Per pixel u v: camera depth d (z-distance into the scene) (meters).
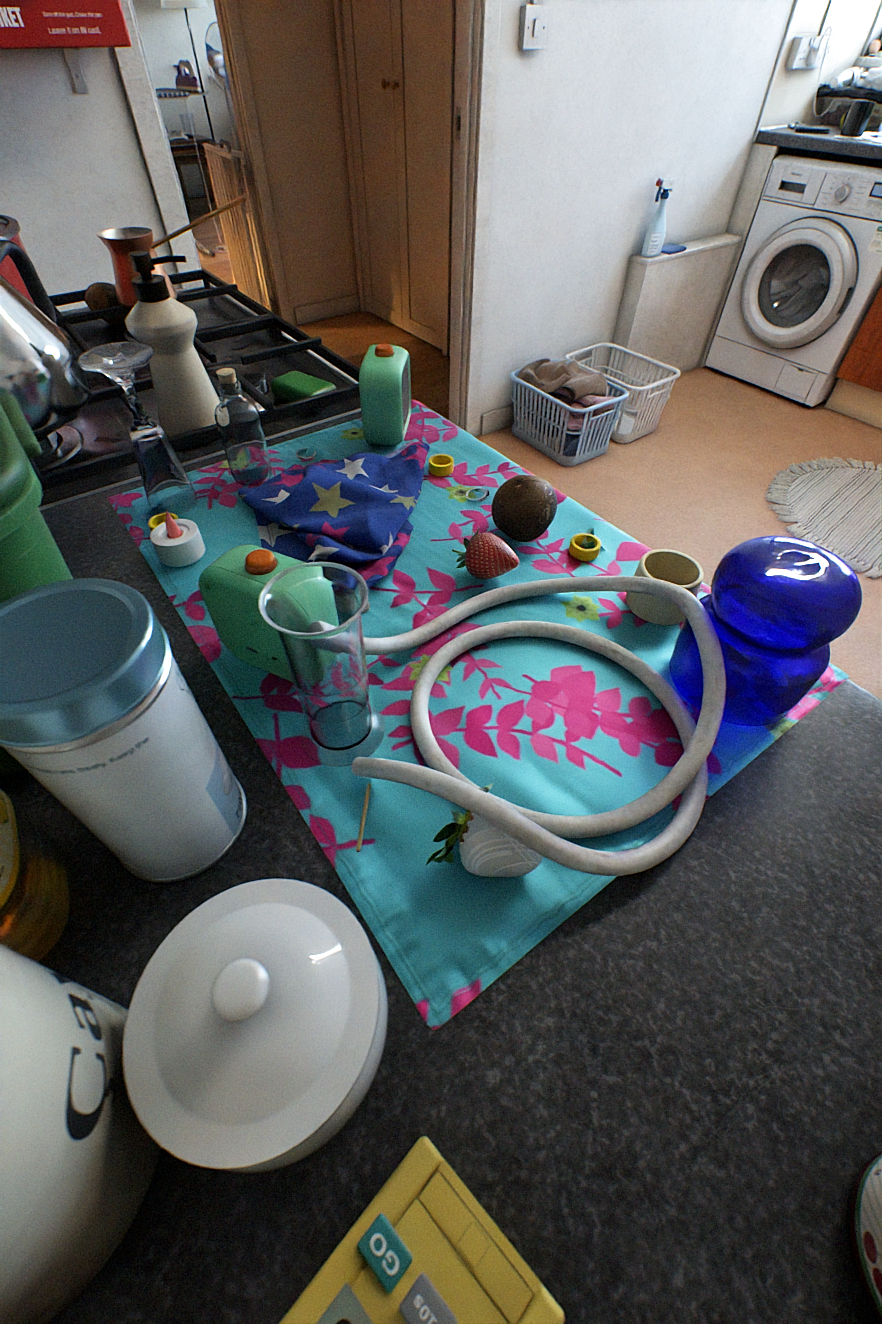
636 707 0.380
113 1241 0.207
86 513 0.530
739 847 0.317
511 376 2.328
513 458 2.373
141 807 0.249
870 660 1.627
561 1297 0.205
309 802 0.334
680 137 2.178
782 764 0.352
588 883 0.303
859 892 0.301
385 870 0.307
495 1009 0.265
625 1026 0.261
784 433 2.519
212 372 0.717
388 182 2.892
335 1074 0.195
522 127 1.806
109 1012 0.225
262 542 0.497
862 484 2.234
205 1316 0.202
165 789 0.252
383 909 0.294
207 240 4.701
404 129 2.641
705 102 2.149
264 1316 0.202
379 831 0.322
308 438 0.624
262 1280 0.208
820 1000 0.268
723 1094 0.244
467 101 1.692
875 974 0.275
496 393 2.417
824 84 2.428
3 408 0.294
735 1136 0.235
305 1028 0.198
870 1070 0.250
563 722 0.372
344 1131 0.236
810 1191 0.224
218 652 0.413
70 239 1.347
